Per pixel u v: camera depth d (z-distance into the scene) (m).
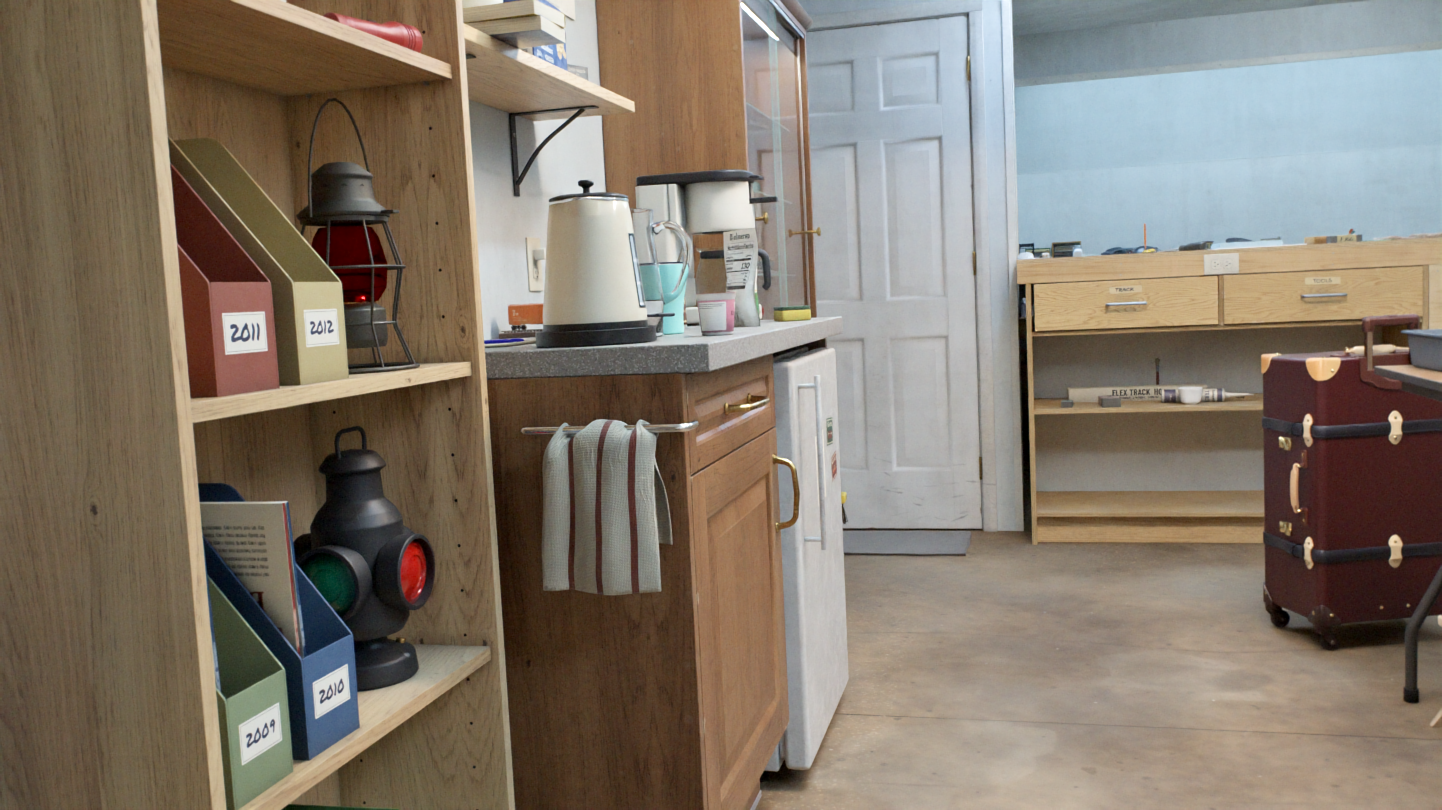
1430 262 3.947
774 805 2.251
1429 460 2.969
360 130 1.625
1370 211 6.761
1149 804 2.178
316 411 1.685
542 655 1.705
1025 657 3.061
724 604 1.810
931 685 2.882
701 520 1.691
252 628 1.262
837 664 2.653
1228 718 2.578
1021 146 7.220
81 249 1.044
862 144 4.622
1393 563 2.978
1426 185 6.678
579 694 1.696
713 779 1.717
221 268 1.224
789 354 2.535
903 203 4.608
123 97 1.018
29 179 1.050
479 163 2.285
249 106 1.572
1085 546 4.293
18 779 1.119
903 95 4.569
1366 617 2.984
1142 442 4.668
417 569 1.514
